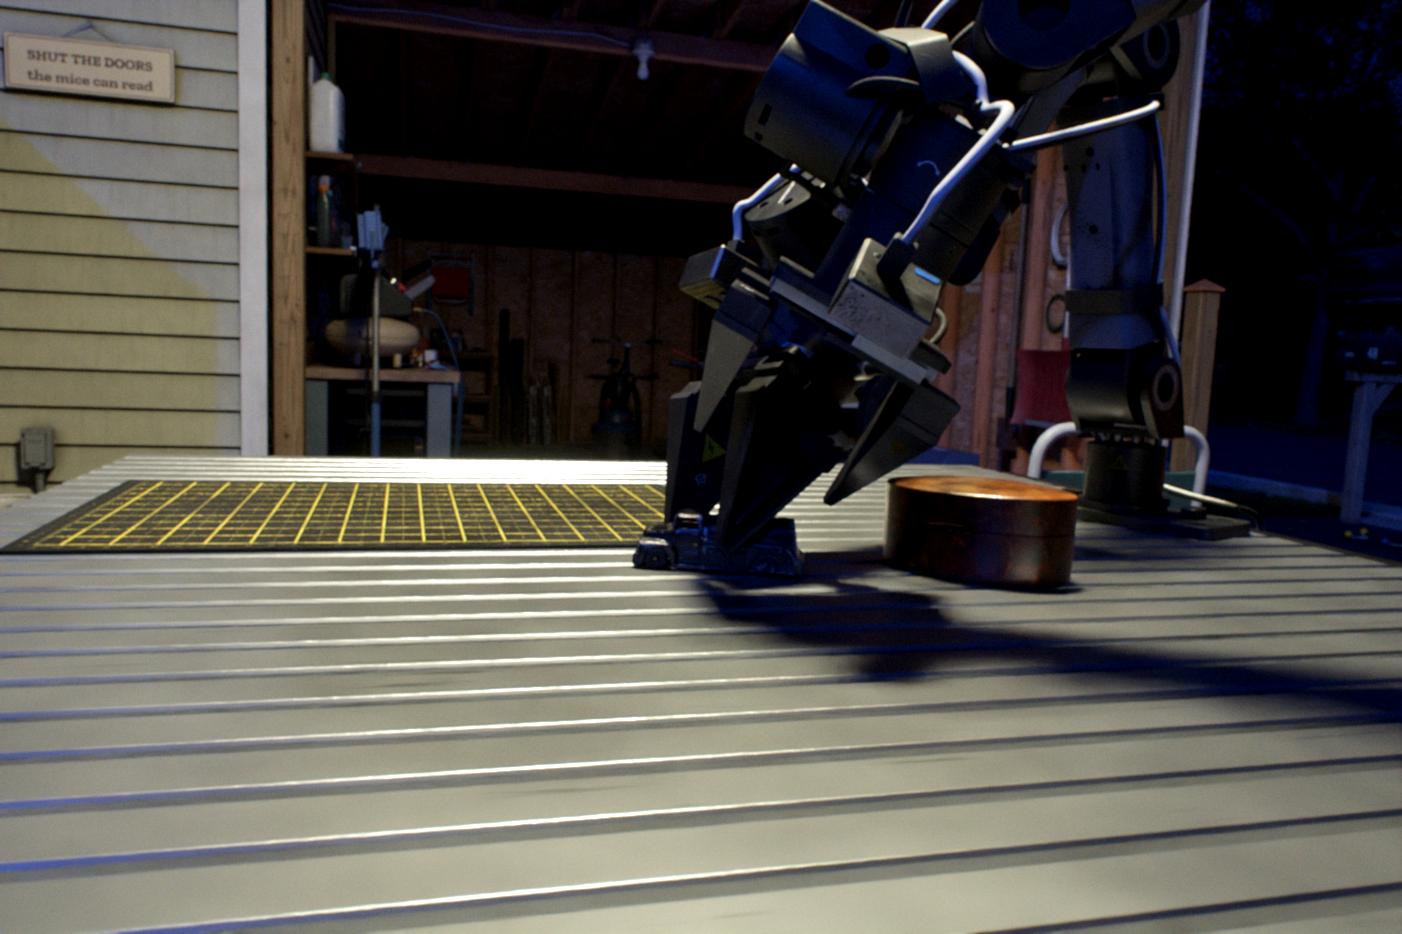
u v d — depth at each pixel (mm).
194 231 3213
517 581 583
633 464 1167
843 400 664
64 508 739
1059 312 4898
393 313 4130
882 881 267
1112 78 798
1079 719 394
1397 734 393
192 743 336
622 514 804
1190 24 4044
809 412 610
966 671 451
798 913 250
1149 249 836
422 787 318
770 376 605
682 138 7635
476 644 456
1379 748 378
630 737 357
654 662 452
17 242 3086
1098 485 887
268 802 296
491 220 9785
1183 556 745
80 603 494
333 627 473
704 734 362
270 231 3340
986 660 466
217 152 3205
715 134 7162
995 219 721
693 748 349
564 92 6796
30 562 572
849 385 659
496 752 339
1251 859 288
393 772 320
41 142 3078
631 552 676
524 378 10145
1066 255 4850
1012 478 1184
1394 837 305
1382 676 468
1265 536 853
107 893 245
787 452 624
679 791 315
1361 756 369
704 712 384
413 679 407
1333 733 391
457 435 4443
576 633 481
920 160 513
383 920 244
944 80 508
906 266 465
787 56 516
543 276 10074
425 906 247
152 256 3183
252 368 3290
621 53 5587
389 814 292
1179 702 419
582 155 7585
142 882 251
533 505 828
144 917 236
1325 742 381
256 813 289
